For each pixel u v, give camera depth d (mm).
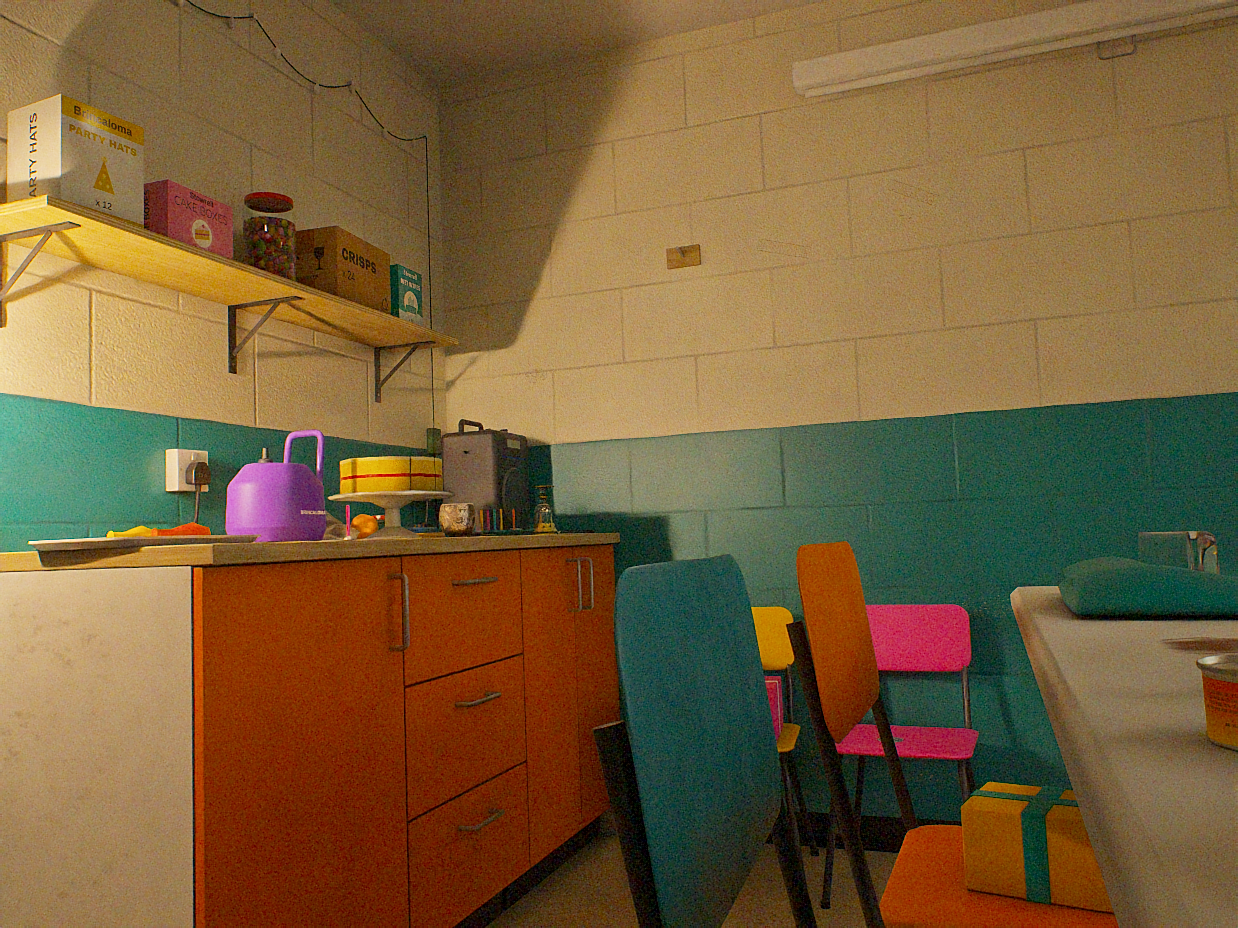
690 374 2829
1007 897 1043
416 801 1821
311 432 1951
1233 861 303
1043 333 2505
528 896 2347
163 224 1868
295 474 1830
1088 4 2441
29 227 1645
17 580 1480
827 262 2709
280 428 2361
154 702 1374
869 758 2596
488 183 3099
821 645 1035
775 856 2565
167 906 1346
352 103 2729
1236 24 2391
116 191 1721
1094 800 408
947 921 984
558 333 2984
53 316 1796
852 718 1110
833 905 2216
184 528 1540
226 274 1968
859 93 2704
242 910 1390
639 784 484
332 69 2651
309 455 2457
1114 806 382
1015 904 1023
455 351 3107
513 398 3025
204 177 2176
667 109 2900
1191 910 267
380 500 2155
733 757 659
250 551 1421
